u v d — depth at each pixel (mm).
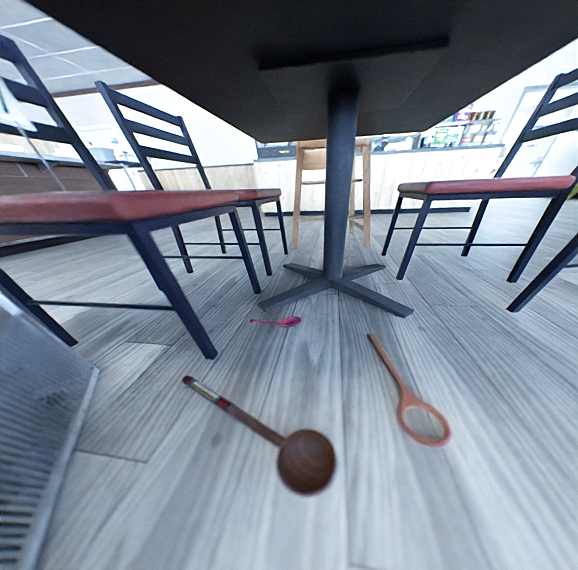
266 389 432
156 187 808
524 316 628
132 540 250
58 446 321
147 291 892
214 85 447
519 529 246
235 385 444
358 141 1083
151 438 354
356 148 1239
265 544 243
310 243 1554
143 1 246
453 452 319
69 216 294
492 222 2051
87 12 258
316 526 255
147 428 369
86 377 426
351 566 227
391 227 1100
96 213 284
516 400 390
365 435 345
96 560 237
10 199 294
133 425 375
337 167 563
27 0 239
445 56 378
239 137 4393
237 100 526
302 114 614
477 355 495
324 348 536
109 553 242
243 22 283
